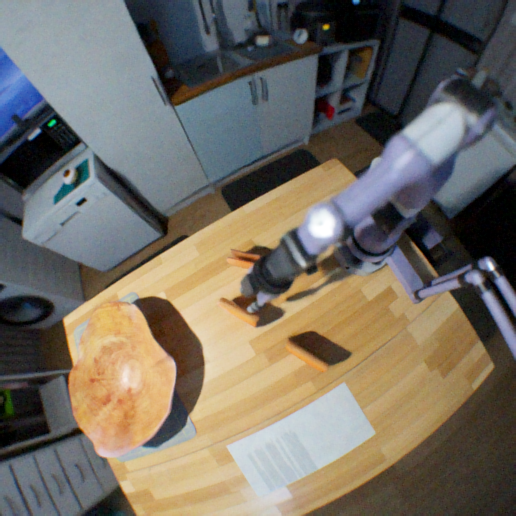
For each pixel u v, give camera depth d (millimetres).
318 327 510
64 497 620
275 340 513
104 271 1563
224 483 394
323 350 489
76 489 718
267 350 507
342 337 493
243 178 1821
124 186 1311
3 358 1101
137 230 1421
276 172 1797
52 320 1510
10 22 310
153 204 1533
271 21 1165
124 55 676
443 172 212
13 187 1002
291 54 1022
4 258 973
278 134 1582
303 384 467
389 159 187
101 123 871
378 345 472
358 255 469
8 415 700
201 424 458
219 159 1513
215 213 1741
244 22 1090
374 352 470
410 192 269
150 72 801
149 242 1599
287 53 1030
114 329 509
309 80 1254
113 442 372
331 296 532
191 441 443
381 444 382
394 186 192
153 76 825
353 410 426
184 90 994
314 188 651
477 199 1472
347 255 517
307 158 1810
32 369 1314
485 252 1126
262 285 322
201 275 599
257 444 426
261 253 598
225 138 1379
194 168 1464
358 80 1570
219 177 1671
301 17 1028
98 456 1025
